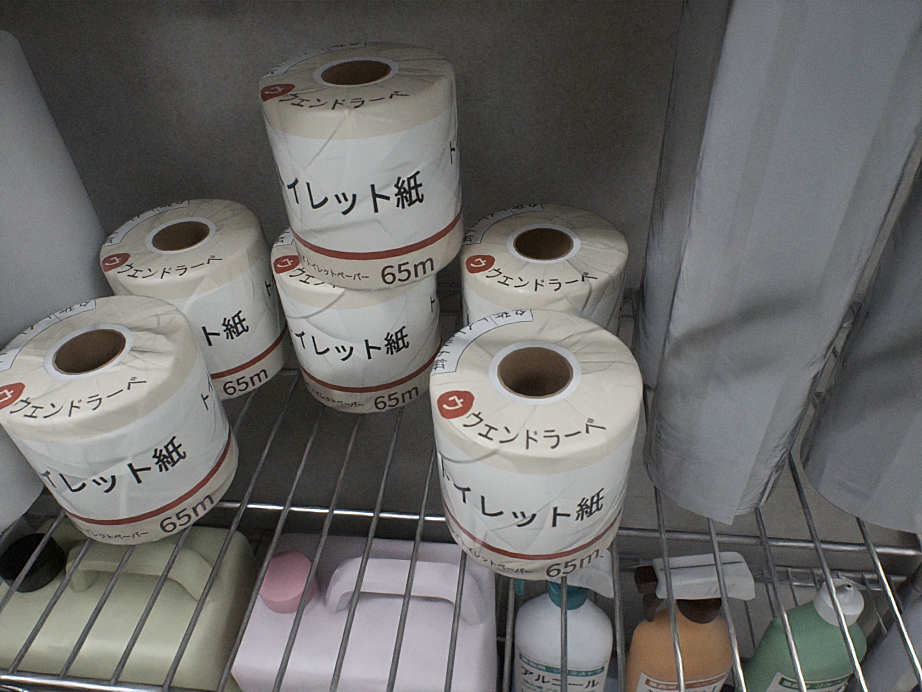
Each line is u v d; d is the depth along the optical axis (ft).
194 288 1.389
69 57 1.666
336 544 1.959
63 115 1.771
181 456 1.239
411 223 1.216
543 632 1.970
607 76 1.546
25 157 1.330
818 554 1.223
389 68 1.196
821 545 1.249
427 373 1.545
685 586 1.716
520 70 1.560
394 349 1.431
